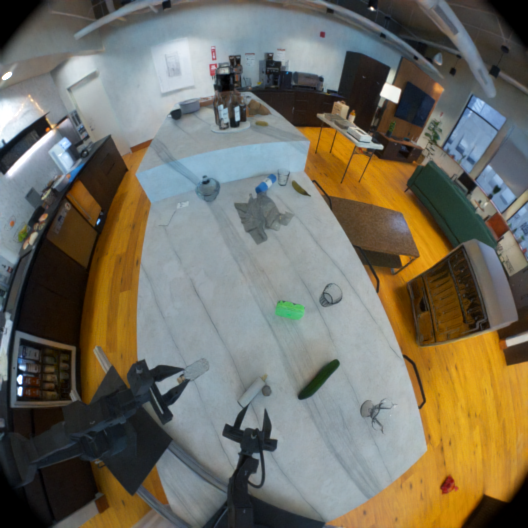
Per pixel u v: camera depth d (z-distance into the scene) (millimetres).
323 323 608
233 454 379
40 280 759
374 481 290
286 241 785
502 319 444
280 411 459
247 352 554
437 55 941
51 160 1075
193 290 656
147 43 1381
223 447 389
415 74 1539
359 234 1367
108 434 268
